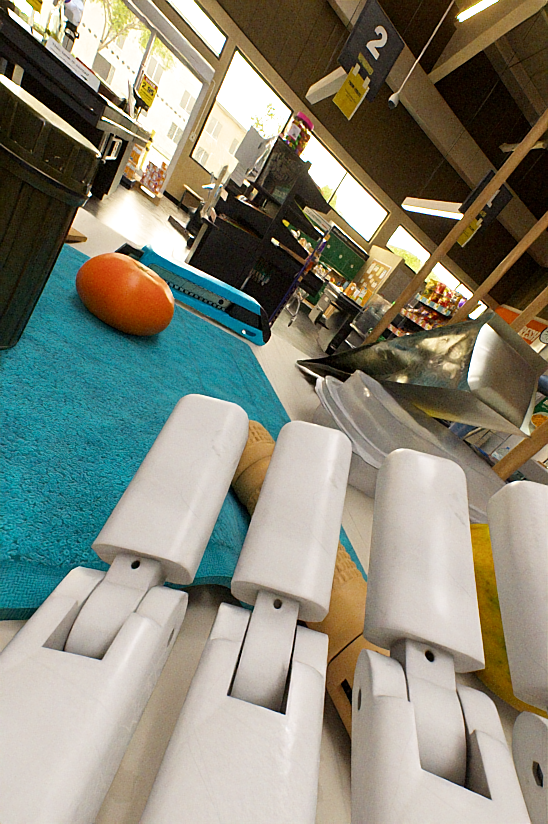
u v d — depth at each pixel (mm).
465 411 327
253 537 56
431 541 58
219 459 63
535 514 63
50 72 2831
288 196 2772
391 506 62
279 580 52
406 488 63
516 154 875
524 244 977
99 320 234
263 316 413
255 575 52
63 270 260
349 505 253
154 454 62
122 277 218
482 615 178
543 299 864
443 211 5429
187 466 61
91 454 146
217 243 2839
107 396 180
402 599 53
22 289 151
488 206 4946
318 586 53
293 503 59
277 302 4402
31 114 126
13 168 130
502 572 64
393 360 369
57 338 193
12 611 97
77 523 121
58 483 128
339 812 112
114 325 228
